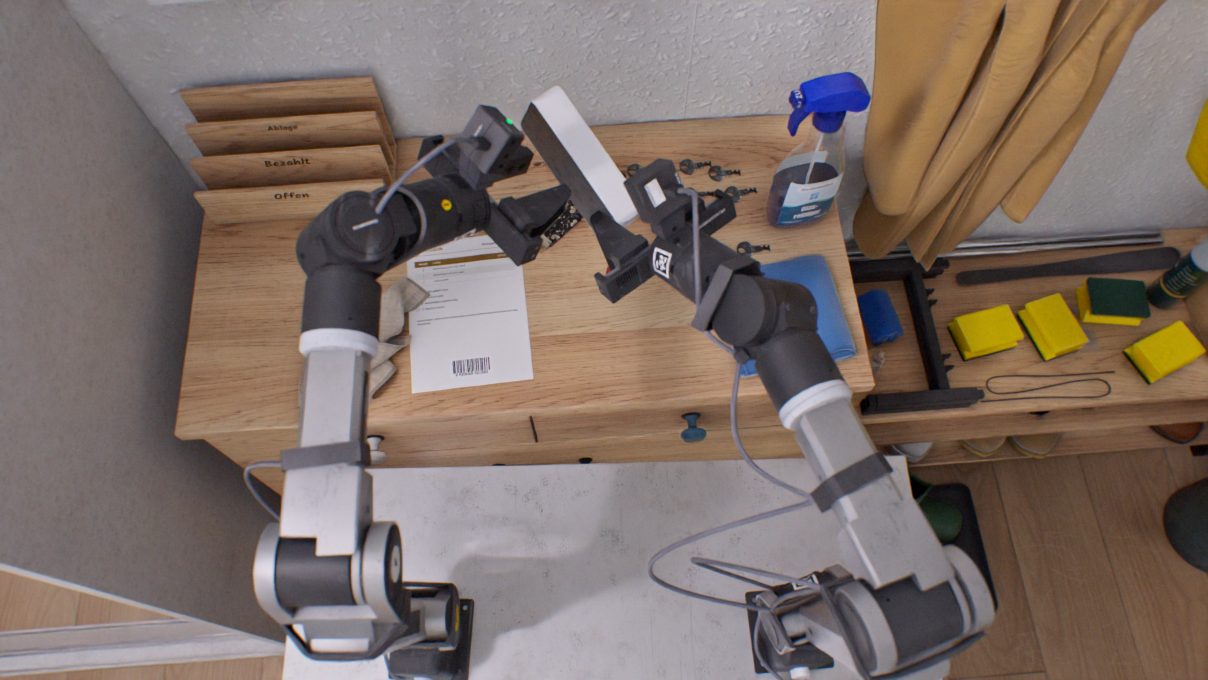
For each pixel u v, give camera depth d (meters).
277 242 1.170
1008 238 1.621
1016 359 1.536
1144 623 1.780
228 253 1.163
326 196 1.141
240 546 1.370
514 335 1.111
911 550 0.617
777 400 0.688
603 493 1.083
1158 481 1.902
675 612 1.025
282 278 1.147
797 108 0.975
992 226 1.595
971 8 0.993
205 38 1.043
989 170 1.197
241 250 1.165
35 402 0.882
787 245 1.163
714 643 1.010
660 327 1.114
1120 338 1.552
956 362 1.534
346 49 1.078
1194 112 1.320
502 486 1.088
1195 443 1.852
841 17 1.089
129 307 1.081
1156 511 1.874
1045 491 1.894
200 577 1.224
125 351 1.065
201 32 1.034
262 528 1.467
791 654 0.923
